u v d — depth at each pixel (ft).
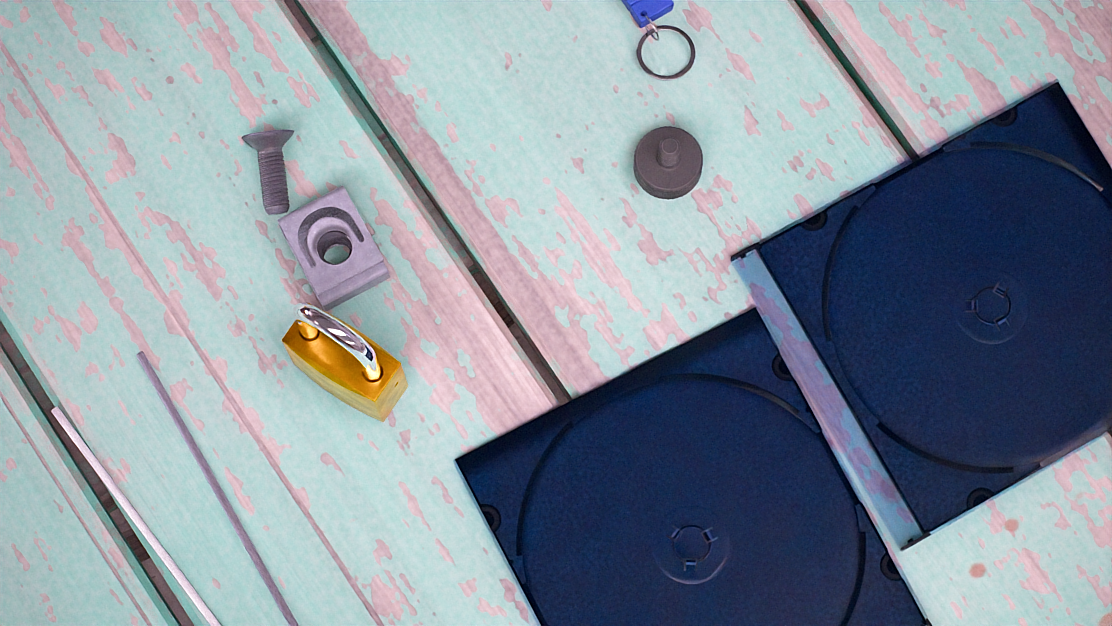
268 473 3.321
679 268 3.373
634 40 3.435
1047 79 3.422
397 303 3.365
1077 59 3.427
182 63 3.433
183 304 3.367
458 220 3.389
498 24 3.441
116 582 3.294
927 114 3.413
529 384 3.343
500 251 3.378
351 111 3.419
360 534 3.305
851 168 3.398
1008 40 3.433
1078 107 3.414
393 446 3.328
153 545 3.294
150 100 3.423
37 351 3.355
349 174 3.401
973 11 3.441
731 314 3.360
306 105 3.420
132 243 3.384
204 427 3.334
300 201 3.394
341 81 3.502
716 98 3.419
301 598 3.289
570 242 3.380
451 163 3.403
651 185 3.352
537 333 3.357
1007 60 3.427
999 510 3.306
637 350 3.351
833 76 3.424
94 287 3.372
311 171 3.402
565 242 3.380
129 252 3.381
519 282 3.370
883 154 3.402
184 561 3.299
